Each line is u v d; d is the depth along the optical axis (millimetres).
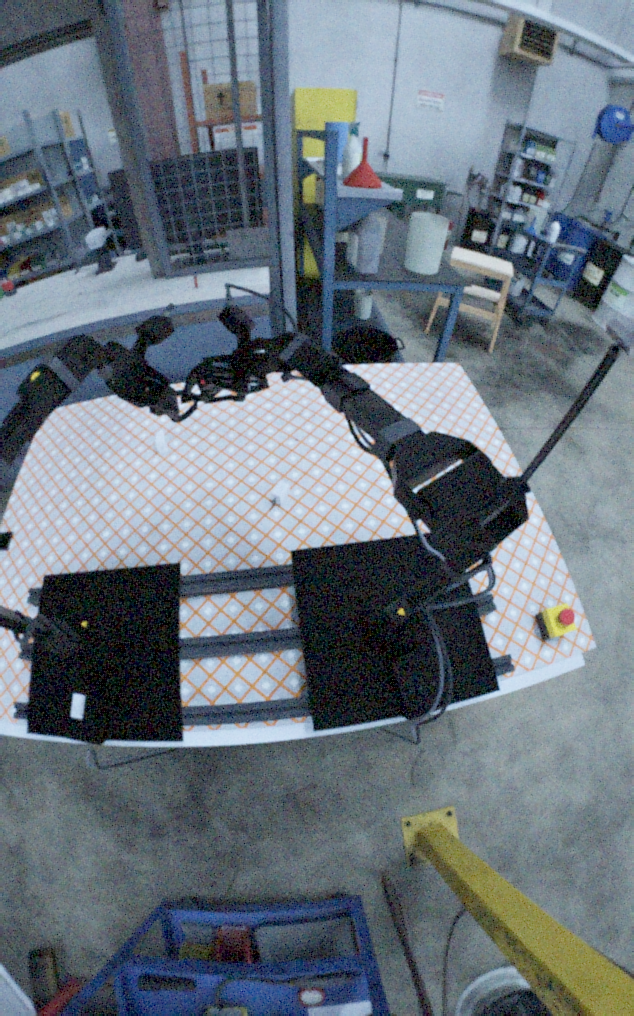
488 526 304
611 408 2339
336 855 971
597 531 1724
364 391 389
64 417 1041
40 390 328
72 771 1053
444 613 688
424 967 688
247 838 994
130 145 648
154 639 642
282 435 989
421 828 1015
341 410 397
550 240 2379
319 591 709
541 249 3882
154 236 935
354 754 1185
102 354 375
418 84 2286
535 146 2583
